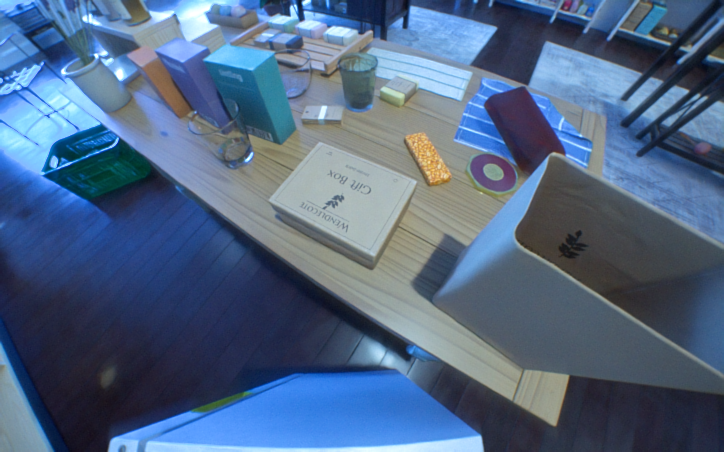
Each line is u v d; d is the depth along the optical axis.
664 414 0.845
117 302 1.143
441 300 0.288
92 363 1.000
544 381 0.269
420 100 0.525
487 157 0.430
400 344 1.045
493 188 0.399
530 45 2.333
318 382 0.721
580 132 0.478
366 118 0.498
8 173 1.661
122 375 0.979
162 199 1.457
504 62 2.141
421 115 0.500
